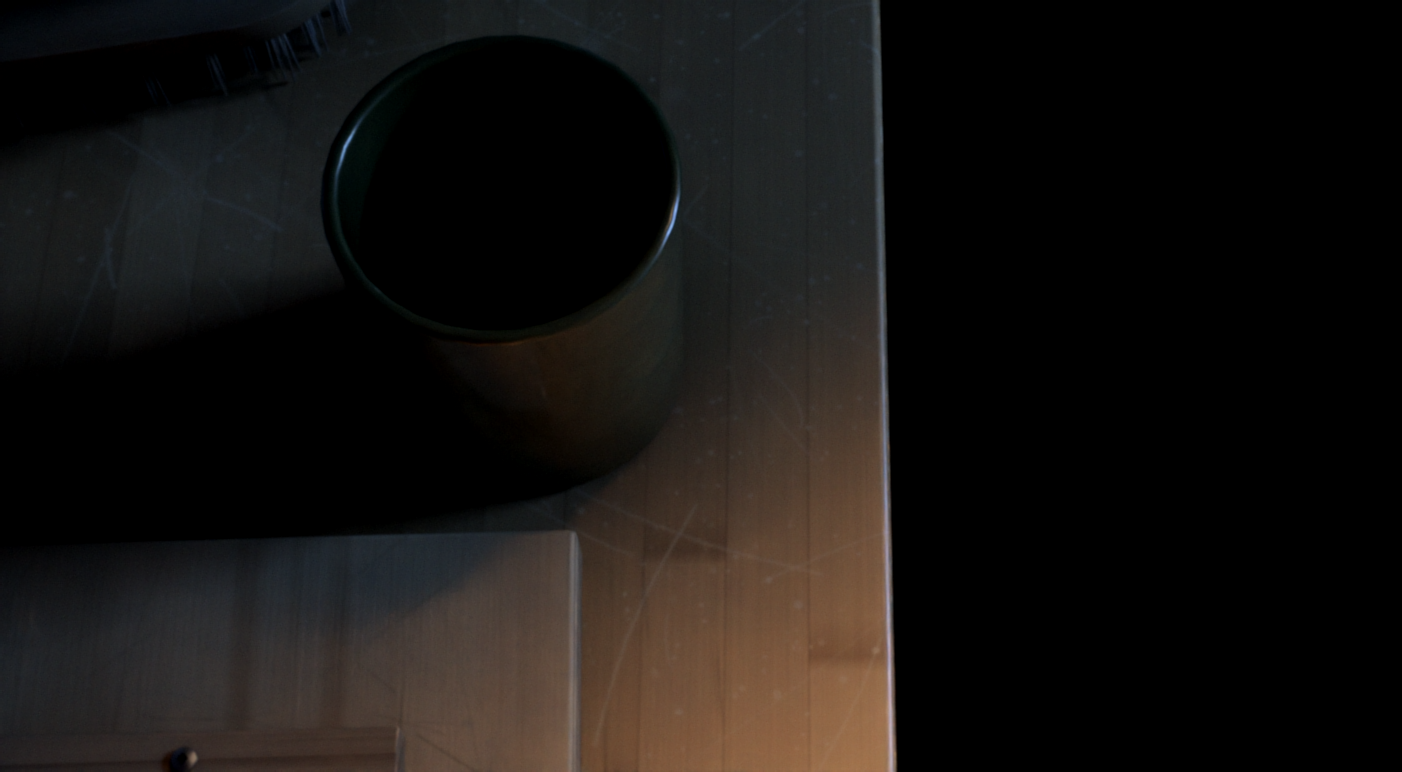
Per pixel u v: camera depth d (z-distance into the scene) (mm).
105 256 562
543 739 483
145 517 529
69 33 548
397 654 493
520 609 497
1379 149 1662
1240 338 1594
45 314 555
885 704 503
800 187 565
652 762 498
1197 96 1688
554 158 514
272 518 528
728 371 542
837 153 569
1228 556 1520
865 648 509
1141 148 1669
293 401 542
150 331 552
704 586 517
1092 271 1623
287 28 556
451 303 546
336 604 499
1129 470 1551
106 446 538
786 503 526
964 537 1532
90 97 584
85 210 568
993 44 1715
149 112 581
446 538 505
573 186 524
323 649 494
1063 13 1726
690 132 573
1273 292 1610
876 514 524
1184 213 1642
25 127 580
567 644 493
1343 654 1486
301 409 541
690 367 543
